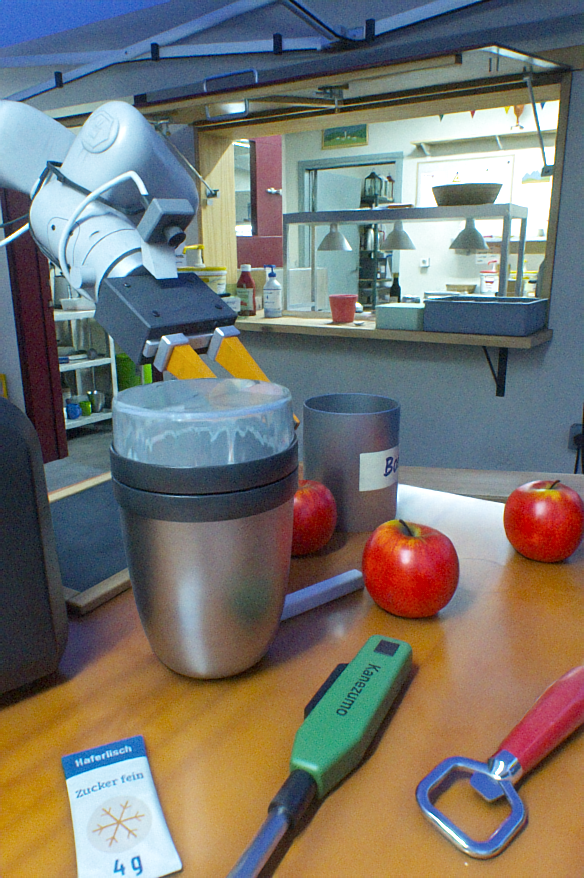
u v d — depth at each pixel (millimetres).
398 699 373
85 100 2814
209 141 2832
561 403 2244
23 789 312
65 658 414
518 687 383
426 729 350
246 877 253
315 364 2736
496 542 575
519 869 270
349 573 496
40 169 677
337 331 2292
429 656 413
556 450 2289
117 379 4901
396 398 2572
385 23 2007
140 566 361
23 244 3629
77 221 584
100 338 5002
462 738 343
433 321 2113
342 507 592
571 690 344
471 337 2044
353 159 6287
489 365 2192
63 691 383
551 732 324
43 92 2806
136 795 302
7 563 349
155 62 2561
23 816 297
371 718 334
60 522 610
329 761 304
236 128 2688
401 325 2189
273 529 360
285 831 280
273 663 407
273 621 385
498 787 302
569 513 513
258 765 326
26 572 357
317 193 6753
